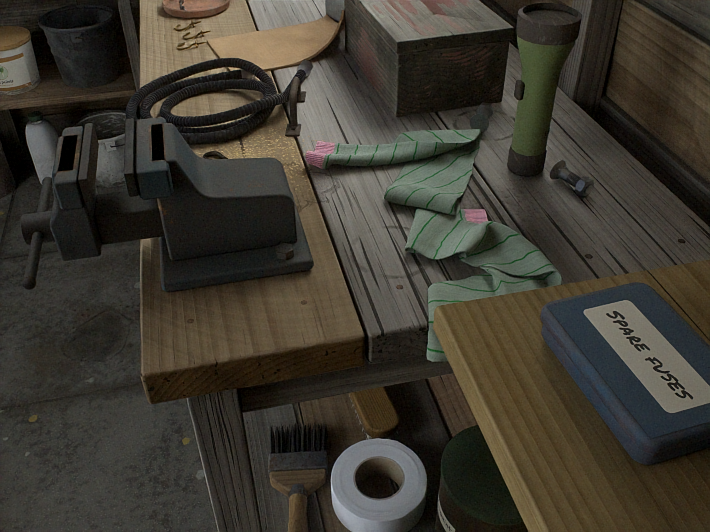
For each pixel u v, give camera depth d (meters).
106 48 2.122
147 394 0.584
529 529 0.347
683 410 0.353
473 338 0.428
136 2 2.298
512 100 0.948
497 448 0.375
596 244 0.698
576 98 0.955
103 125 2.431
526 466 0.356
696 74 0.776
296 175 0.804
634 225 0.722
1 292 1.967
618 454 0.361
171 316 0.622
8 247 2.128
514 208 0.749
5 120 2.383
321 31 1.136
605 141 0.858
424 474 1.155
